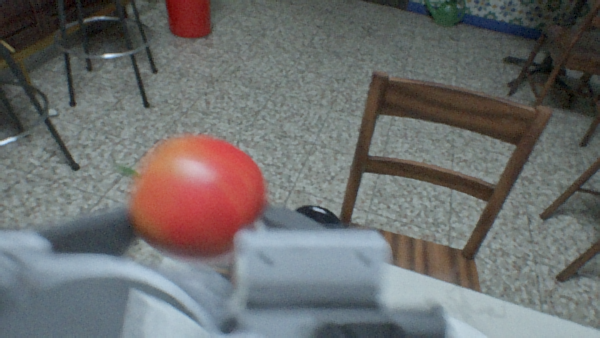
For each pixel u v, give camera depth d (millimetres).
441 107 818
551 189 1897
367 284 120
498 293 1439
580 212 1803
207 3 2511
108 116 1917
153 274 95
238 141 1894
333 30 2937
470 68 2739
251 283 120
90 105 1963
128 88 2104
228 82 2258
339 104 2224
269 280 121
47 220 1446
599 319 1408
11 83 1543
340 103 2232
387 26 3107
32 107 1901
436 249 972
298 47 2673
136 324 79
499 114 793
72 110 1919
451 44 2996
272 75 2369
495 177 1915
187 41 2556
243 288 117
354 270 121
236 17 2909
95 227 166
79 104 1958
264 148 1876
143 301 85
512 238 1641
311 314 115
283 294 114
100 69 2205
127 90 2090
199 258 172
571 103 2449
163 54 2403
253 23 2867
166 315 86
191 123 1950
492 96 782
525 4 3124
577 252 1626
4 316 75
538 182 1924
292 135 1972
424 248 970
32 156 1668
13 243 117
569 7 3053
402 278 553
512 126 796
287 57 2553
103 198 1550
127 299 83
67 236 156
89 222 164
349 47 2761
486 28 3303
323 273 121
